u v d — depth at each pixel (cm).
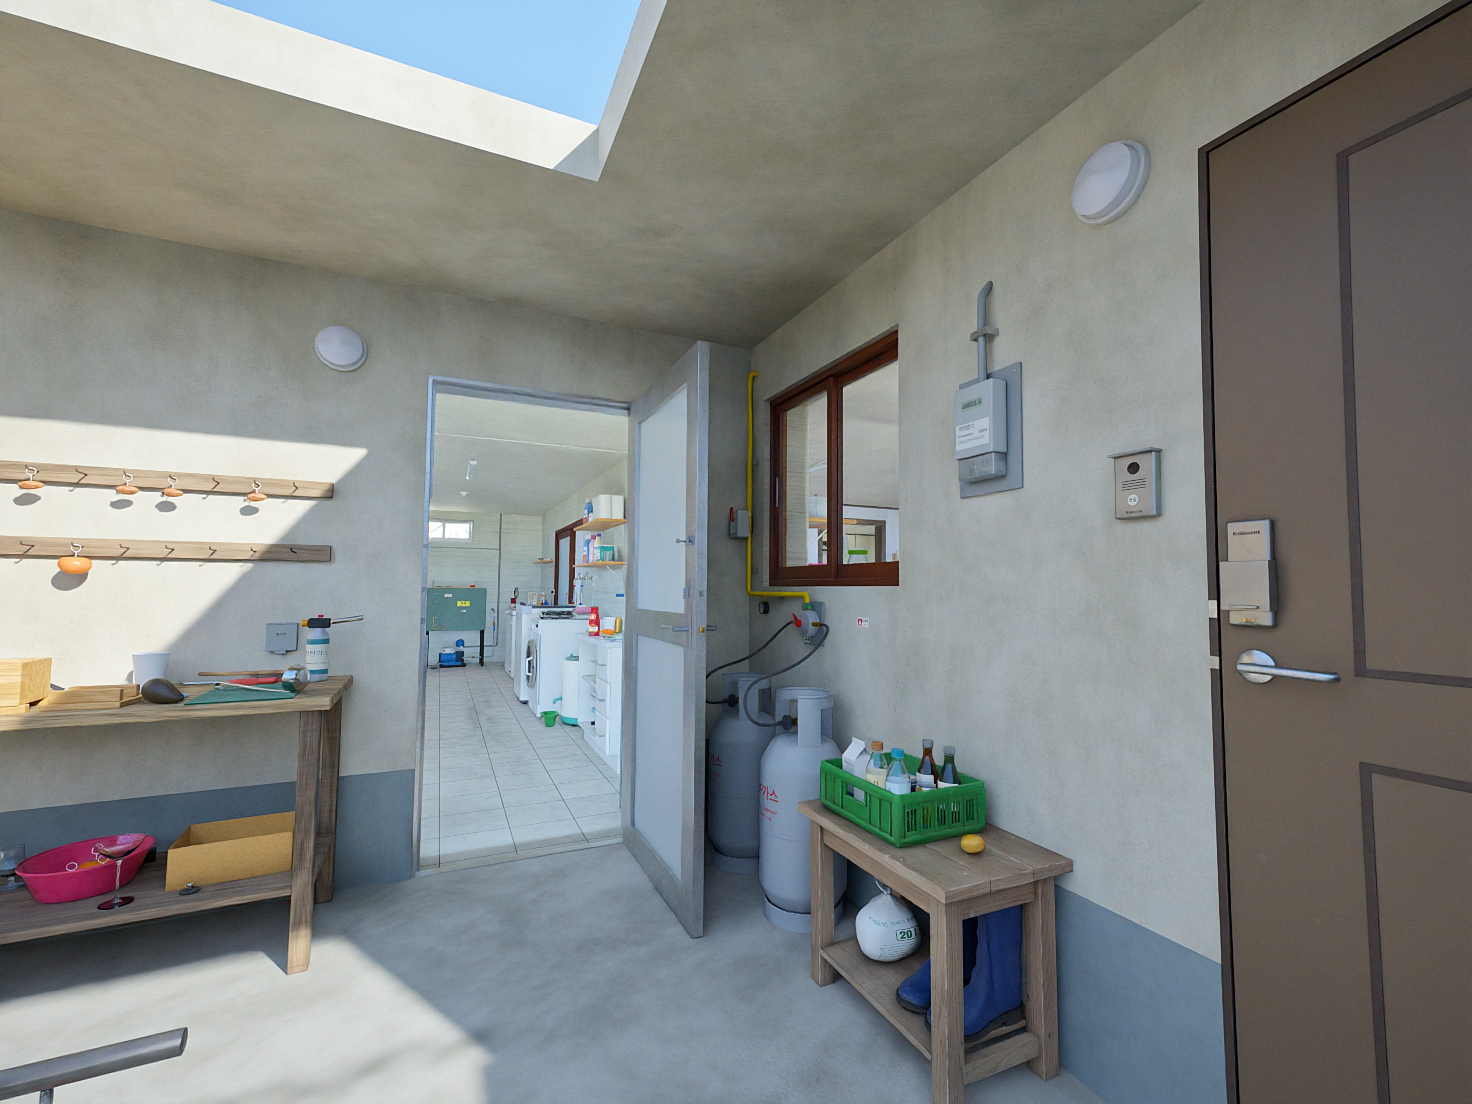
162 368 226.4
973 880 141.7
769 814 219.5
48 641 211.3
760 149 177.8
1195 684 130.6
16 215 212.8
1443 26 101.8
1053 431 162.4
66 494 214.6
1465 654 97.2
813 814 184.3
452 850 278.1
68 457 215.2
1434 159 102.0
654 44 144.2
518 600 993.8
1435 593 100.2
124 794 217.5
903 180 190.8
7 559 208.2
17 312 211.7
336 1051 158.7
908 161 182.4
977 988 152.8
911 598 209.2
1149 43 143.6
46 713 169.5
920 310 209.4
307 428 243.5
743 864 256.8
